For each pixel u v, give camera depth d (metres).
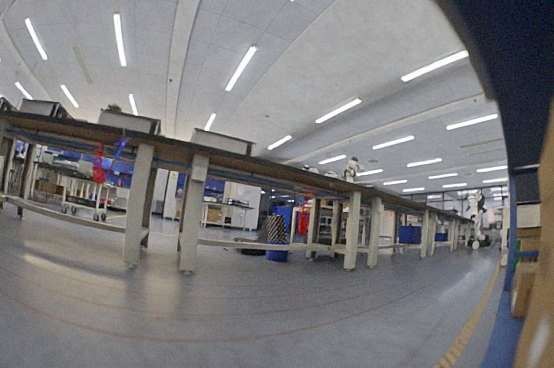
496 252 2.611
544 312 0.079
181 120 5.149
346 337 0.622
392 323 0.705
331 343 0.583
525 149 0.403
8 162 0.801
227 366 0.416
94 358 0.252
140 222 1.084
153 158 1.268
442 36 1.643
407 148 5.259
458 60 1.884
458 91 2.483
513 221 0.559
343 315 0.830
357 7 1.691
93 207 2.368
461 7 0.132
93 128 0.901
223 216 7.082
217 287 1.067
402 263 2.300
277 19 2.055
